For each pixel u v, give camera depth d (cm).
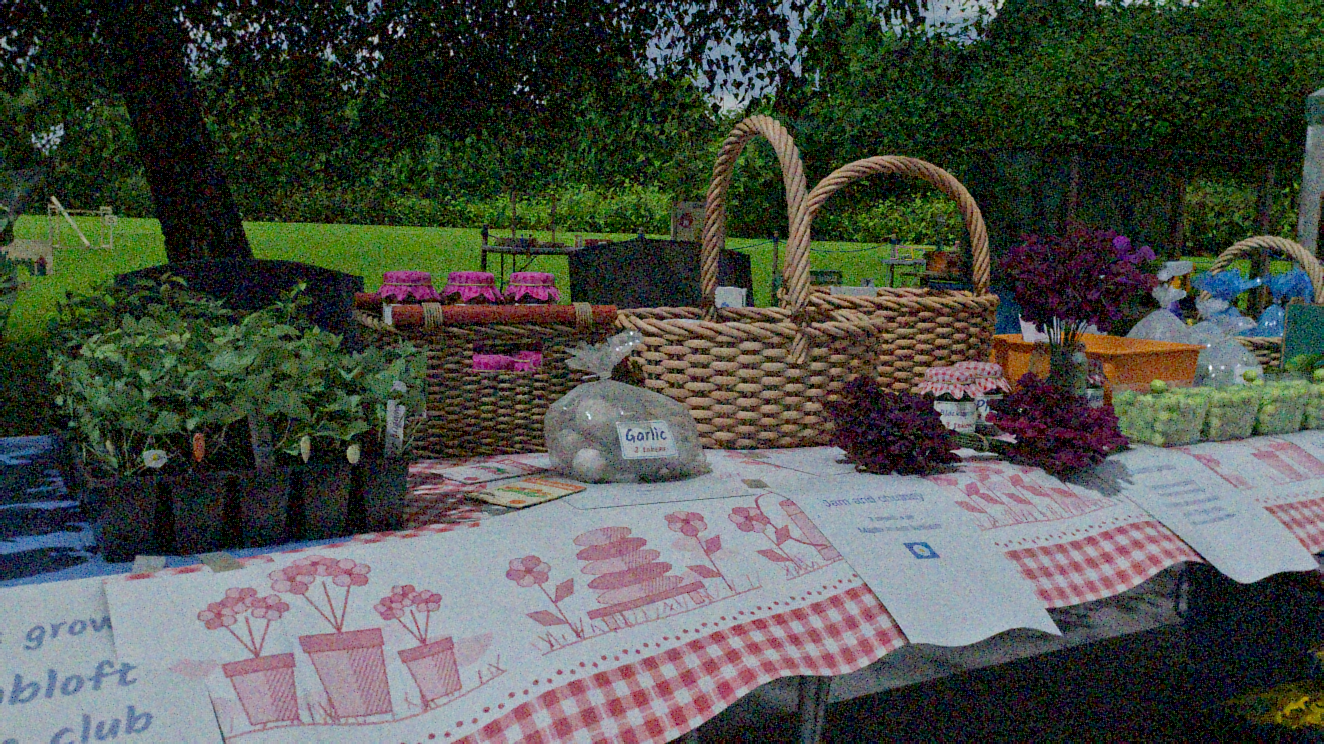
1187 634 257.4
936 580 122.5
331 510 108.2
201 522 102.6
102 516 98.7
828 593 115.6
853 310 183.1
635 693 97.6
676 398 154.7
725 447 156.3
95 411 99.7
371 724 90.7
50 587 93.3
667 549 115.2
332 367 106.3
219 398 104.6
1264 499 157.7
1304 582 236.1
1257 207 521.3
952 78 462.4
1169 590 340.3
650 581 110.2
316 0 471.6
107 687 86.2
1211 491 156.0
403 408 111.6
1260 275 522.2
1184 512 149.3
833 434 148.0
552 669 97.1
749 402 153.9
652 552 114.2
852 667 108.8
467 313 142.7
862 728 239.8
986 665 276.7
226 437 119.1
